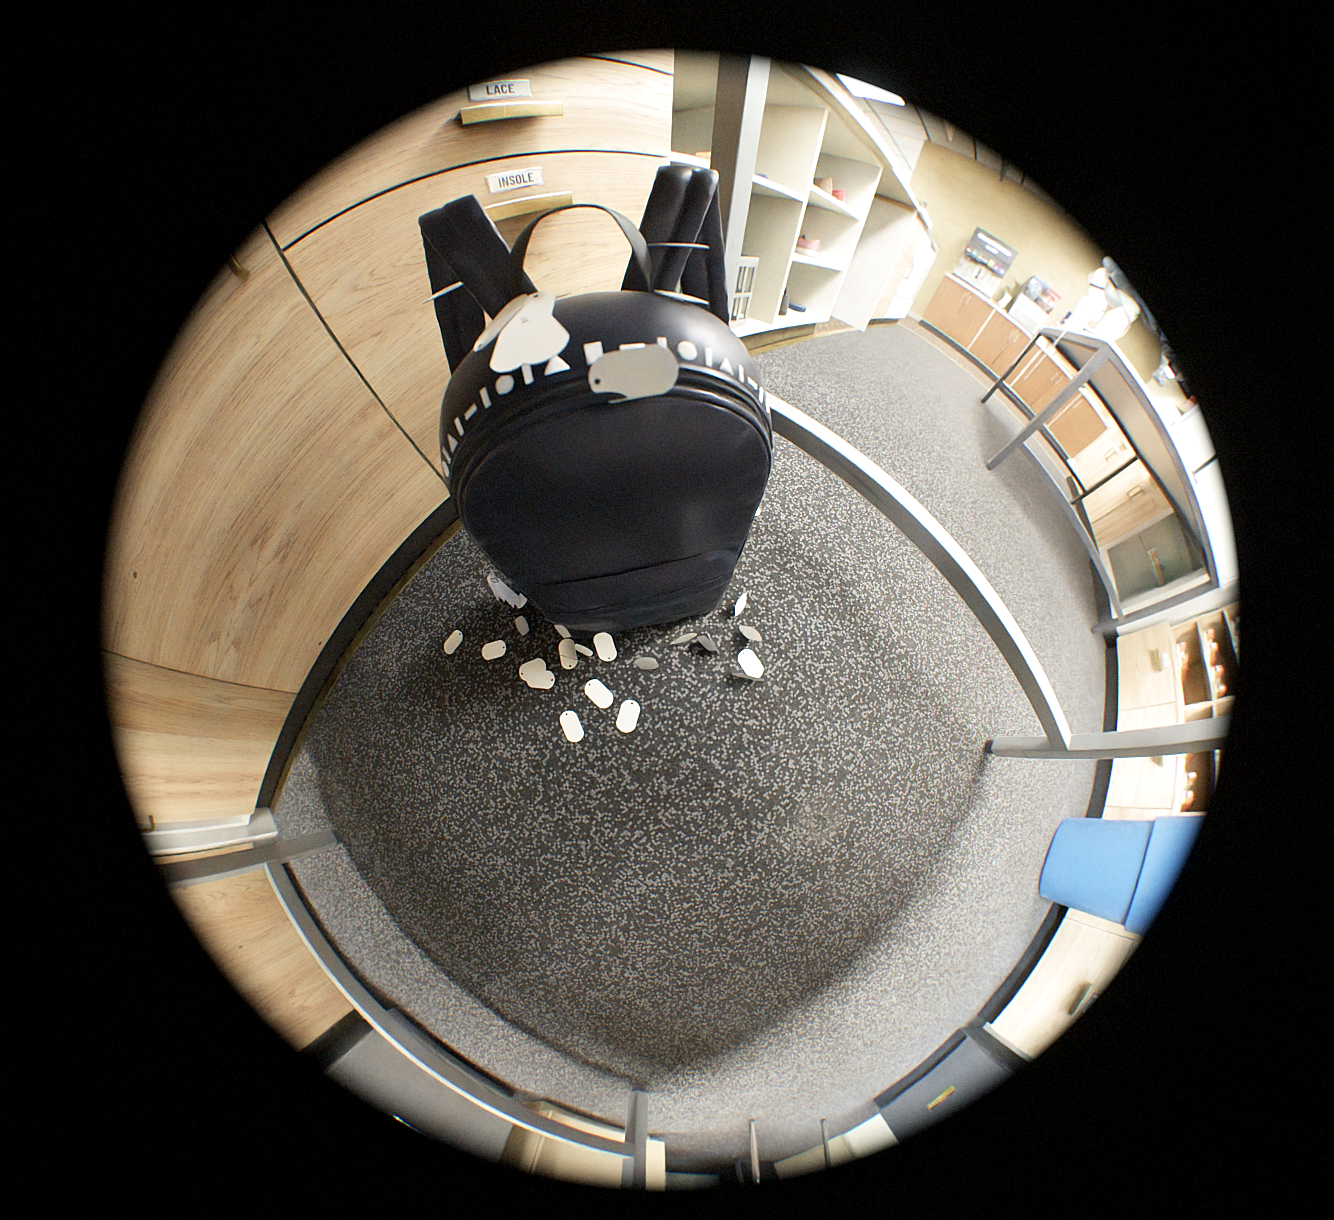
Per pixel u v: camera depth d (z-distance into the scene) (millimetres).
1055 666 451
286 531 177
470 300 112
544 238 163
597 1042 190
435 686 414
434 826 338
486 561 485
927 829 350
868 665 447
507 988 232
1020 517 635
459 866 320
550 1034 188
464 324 129
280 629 219
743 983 265
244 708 163
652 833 365
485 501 167
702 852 357
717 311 177
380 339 141
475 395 118
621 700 423
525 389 120
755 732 414
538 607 317
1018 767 369
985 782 368
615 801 379
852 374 779
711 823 372
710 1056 176
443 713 401
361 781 342
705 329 125
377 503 297
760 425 172
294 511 177
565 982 256
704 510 235
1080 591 569
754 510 261
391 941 219
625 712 417
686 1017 232
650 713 419
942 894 293
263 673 200
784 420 331
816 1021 203
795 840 361
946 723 413
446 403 124
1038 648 467
